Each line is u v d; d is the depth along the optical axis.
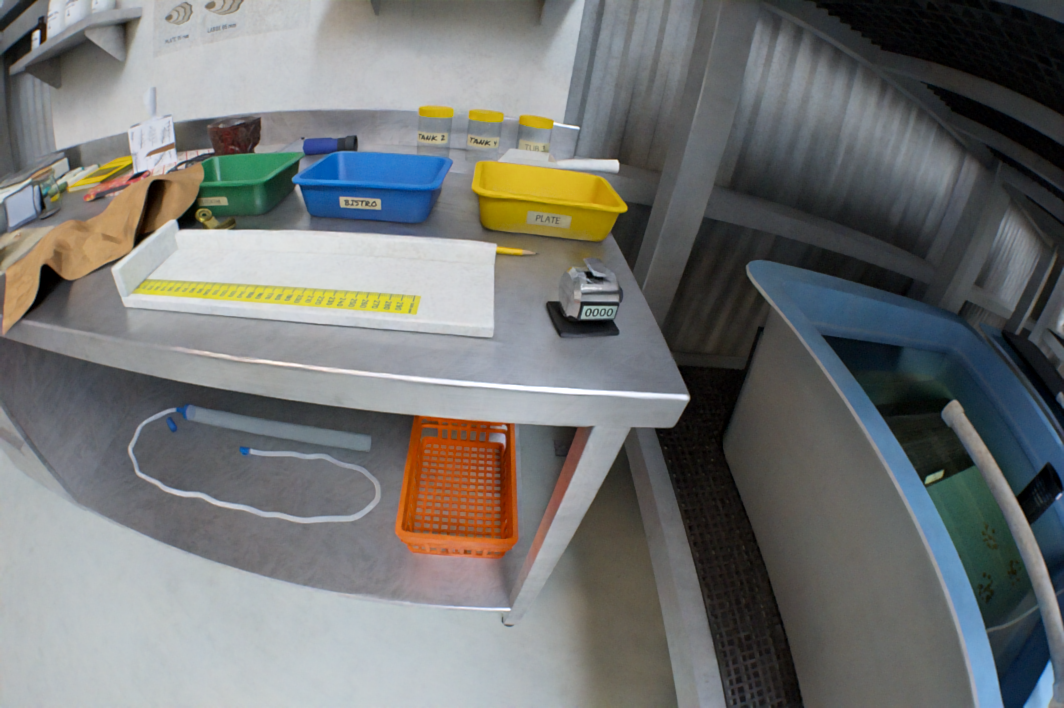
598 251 0.496
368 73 0.791
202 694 0.515
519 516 0.953
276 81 0.770
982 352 0.736
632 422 0.323
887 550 0.347
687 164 0.754
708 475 0.823
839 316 0.753
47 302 0.263
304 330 0.308
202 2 0.594
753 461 0.732
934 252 1.247
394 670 0.729
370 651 0.755
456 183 0.632
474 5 0.714
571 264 0.457
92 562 0.632
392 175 0.562
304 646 0.720
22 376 0.469
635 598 0.957
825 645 0.404
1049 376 0.701
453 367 0.301
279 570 0.722
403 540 0.763
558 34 0.761
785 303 0.609
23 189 0.377
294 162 0.498
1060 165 0.261
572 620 0.898
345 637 0.769
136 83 0.674
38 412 0.520
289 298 0.318
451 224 0.501
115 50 0.561
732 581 0.623
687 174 0.767
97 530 0.716
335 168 0.543
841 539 0.445
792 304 0.612
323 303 0.319
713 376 1.106
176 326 0.283
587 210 0.477
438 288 0.360
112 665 0.436
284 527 0.809
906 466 0.336
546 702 0.713
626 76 0.953
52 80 0.521
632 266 1.323
